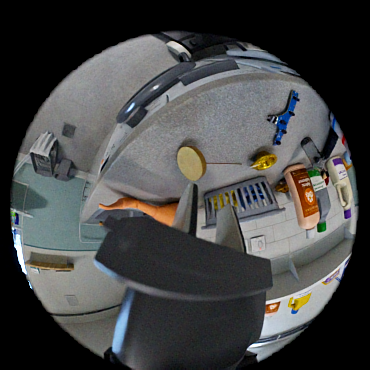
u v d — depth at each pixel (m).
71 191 0.938
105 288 0.967
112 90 0.332
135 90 0.420
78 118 0.386
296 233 0.350
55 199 0.677
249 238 0.512
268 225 0.463
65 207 0.824
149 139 0.130
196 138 0.141
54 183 0.660
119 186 0.246
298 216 0.198
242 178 0.300
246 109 0.083
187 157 0.152
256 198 0.290
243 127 0.115
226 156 0.190
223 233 0.090
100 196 0.276
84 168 1.078
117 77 0.234
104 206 0.195
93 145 0.799
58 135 0.358
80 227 0.993
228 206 0.101
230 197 0.335
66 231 0.774
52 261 0.414
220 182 0.316
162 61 0.210
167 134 0.127
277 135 0.108
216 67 0.068
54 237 0.570
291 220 0.383
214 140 0.147
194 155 0.139
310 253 0.256
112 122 0.645
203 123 0.113
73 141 0.581
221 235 0.091
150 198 0.374
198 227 0.695
